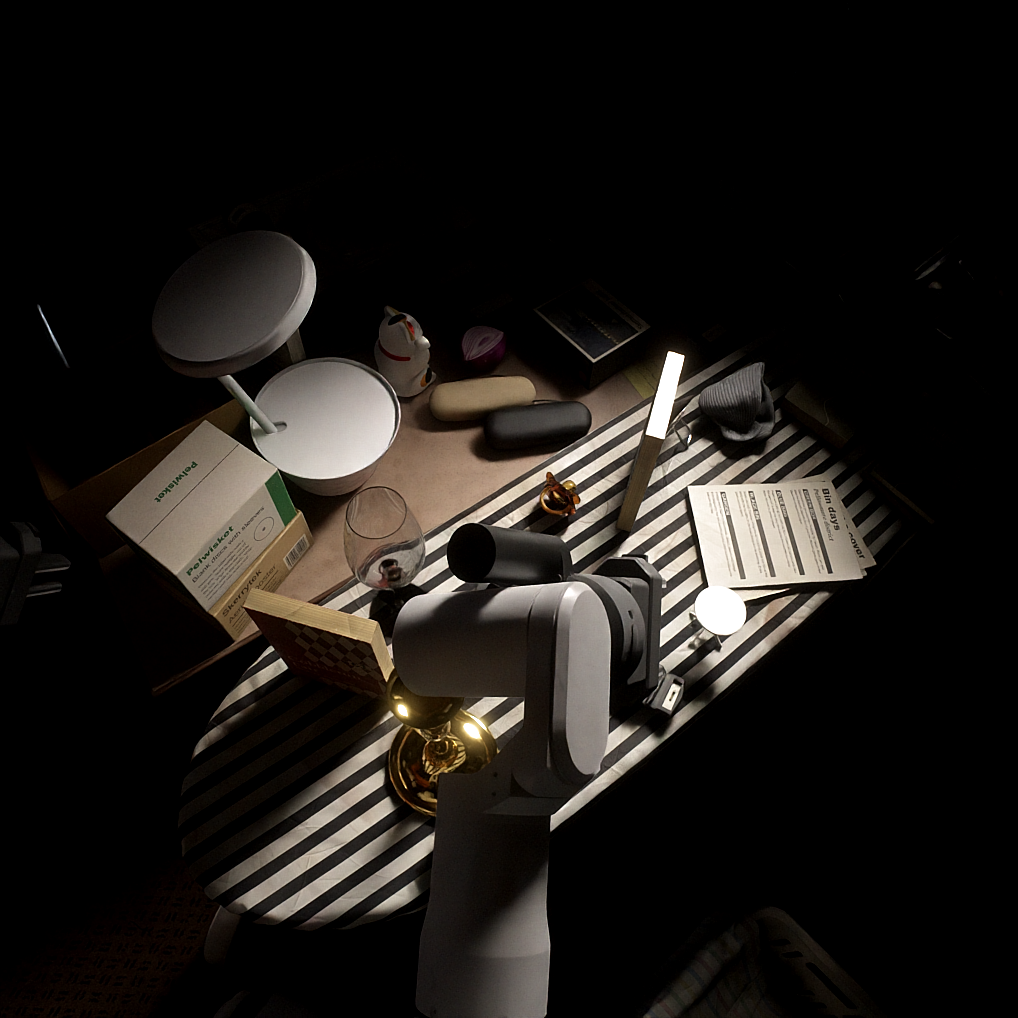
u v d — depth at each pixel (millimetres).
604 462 973
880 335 1139
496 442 1025
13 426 1310
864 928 1334
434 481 1019
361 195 1306
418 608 437
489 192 2510
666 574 890
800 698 1591
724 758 1520
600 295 1131
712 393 981
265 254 722
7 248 2351
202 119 2773
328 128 2725
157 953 1283
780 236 2108
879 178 2063
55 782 1444
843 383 1030
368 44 3116
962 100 1728
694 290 2271
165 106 2835
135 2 2652
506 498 940
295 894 690
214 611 820
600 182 2505
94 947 1281
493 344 1083
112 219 2427
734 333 1145
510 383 1064
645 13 2293
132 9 2627
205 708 1548
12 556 667
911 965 1296
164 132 2725
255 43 3036
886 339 1138
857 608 1709
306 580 936
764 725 1558
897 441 992
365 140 2679
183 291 723
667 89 2199
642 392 1111
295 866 705
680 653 836
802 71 1837
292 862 707
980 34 1606
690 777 1499
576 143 2518
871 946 1316
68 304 2198
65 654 1597
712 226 2449
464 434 1062
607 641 417
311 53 3070
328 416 941
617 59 2122
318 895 690
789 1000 1218
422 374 1069
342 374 978
